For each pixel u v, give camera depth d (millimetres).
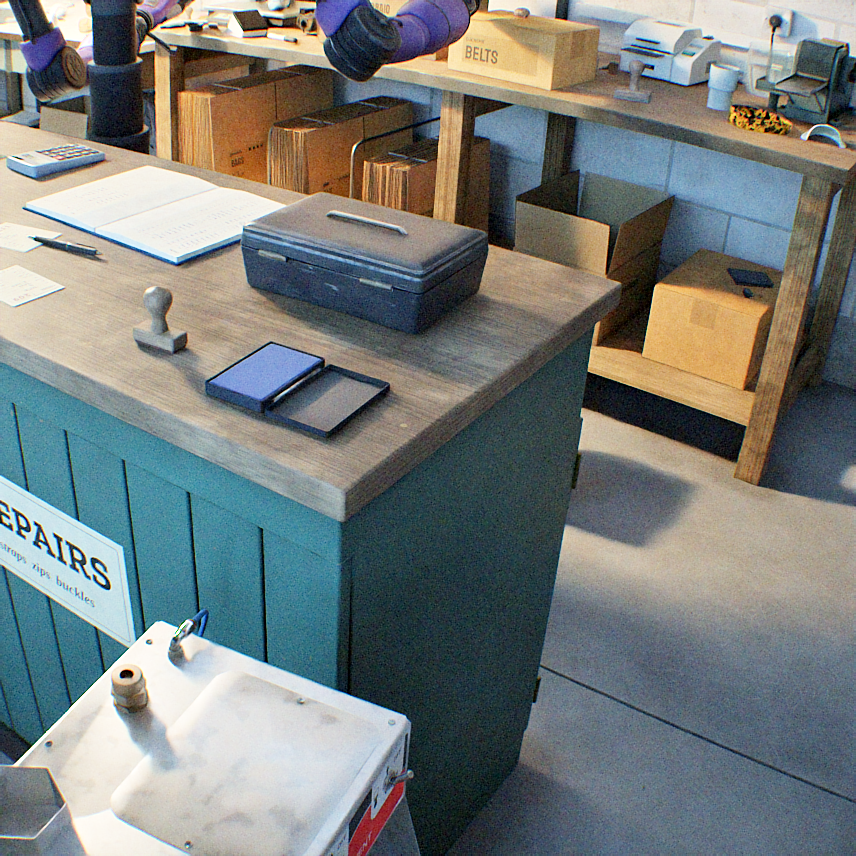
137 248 1303
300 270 1163
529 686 1641
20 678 1494
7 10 3984
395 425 962
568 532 2371
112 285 1205
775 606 2170
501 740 1614
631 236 2768
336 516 881
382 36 1848
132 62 2209
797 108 2482
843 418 2931
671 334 2730
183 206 1426
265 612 1051
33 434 1162
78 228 1362
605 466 2626
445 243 1153
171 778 693
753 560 2311
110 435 1053
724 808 1682
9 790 677
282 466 895
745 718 1874
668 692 1932
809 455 2734
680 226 3212
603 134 3226
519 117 3367
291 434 938
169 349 1056
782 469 2663
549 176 3293
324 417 964
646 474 2604
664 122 2290
